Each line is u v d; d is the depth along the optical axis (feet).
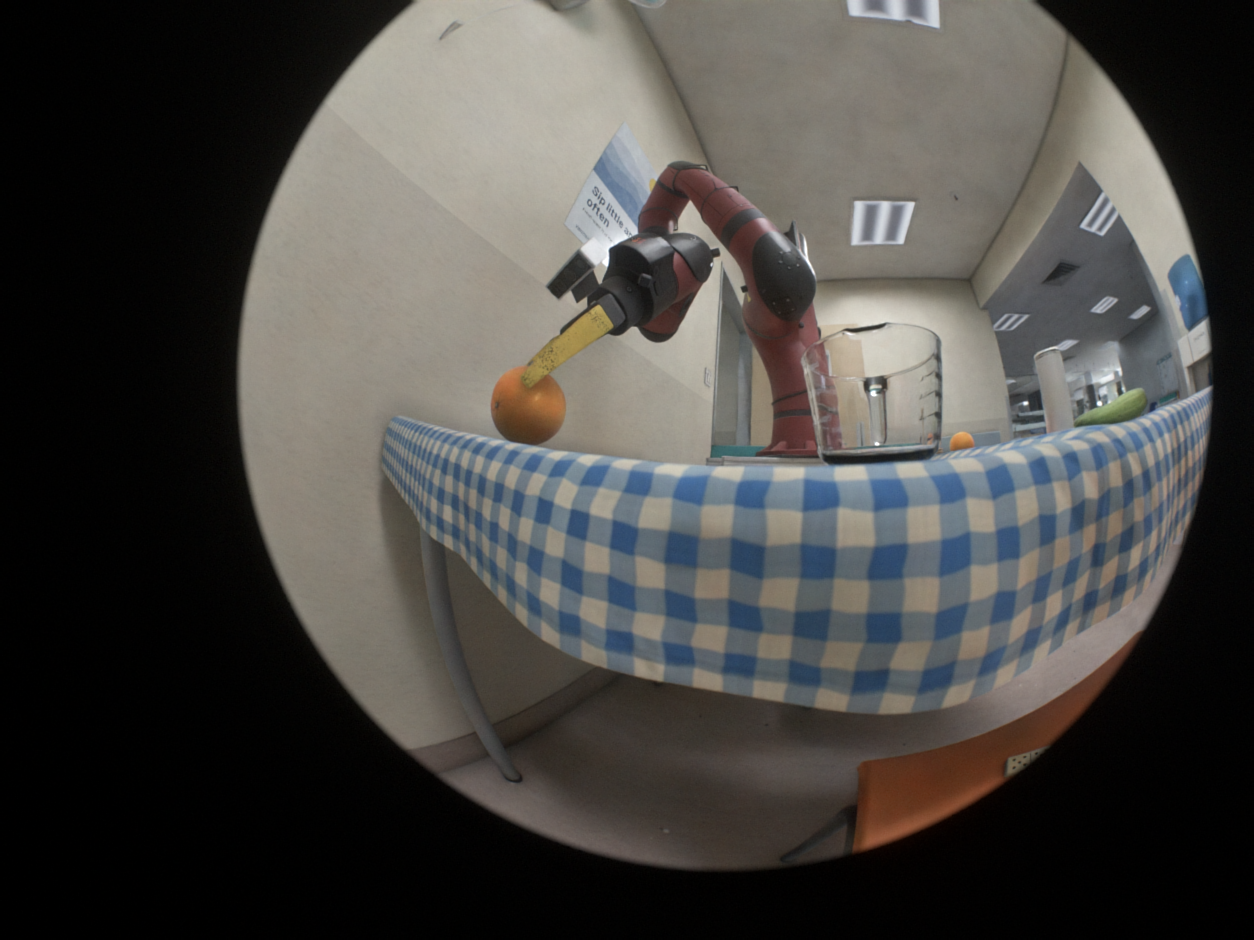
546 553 0.254
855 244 7.762
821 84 3.398
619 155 2.462
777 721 1.291
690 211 4.525
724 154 5.334
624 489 0.282
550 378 0.705
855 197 6.099
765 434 8.222
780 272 1.544
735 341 10.066
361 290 0.528
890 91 3.127
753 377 8.827
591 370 2.284
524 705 0.795
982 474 0.195
